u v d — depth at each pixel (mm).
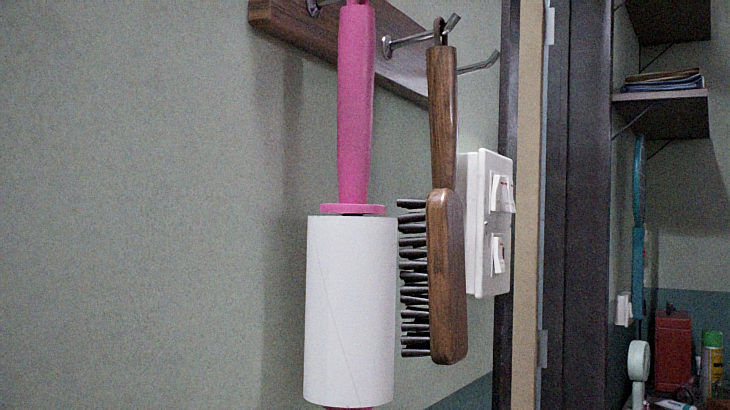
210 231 362
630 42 2106
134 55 313
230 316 377
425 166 629
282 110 420
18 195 262
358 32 395
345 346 375
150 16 321
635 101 1690
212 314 364
